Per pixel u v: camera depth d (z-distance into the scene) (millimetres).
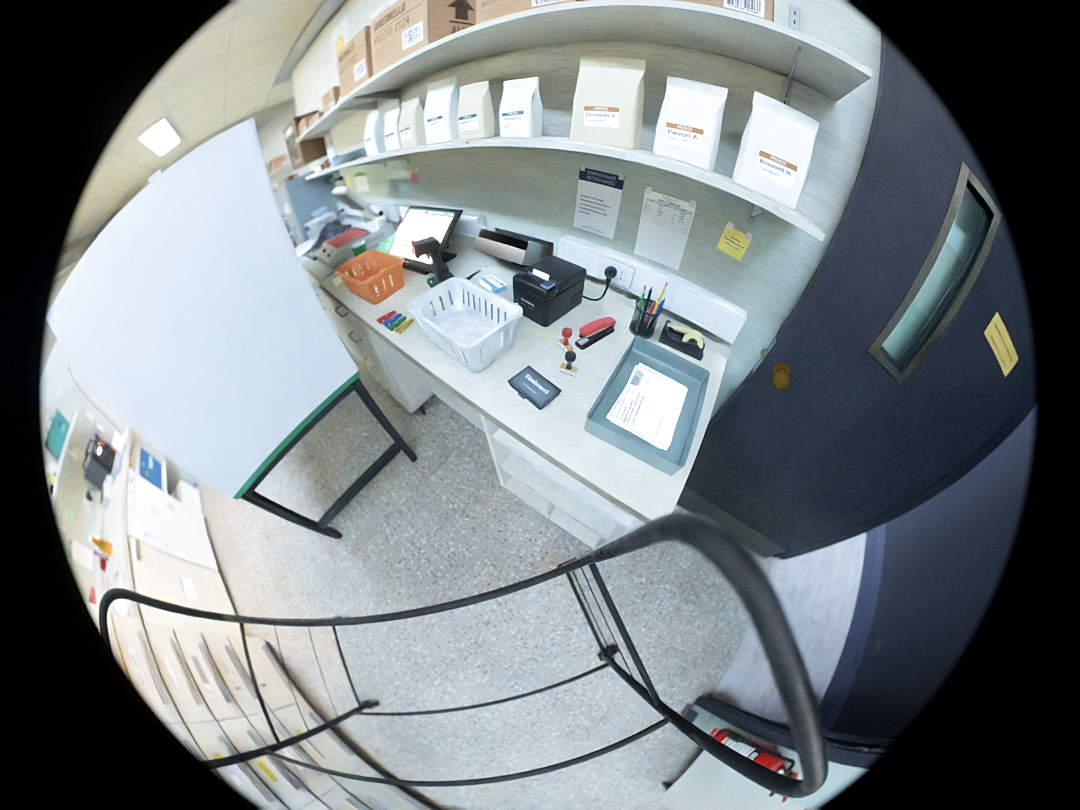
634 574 1165
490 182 887
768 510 919
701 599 1049
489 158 805
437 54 372
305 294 598
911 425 307
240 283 407
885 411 376
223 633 457
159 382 258
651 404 670
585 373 735
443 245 959
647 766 456
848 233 278
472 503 1383
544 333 822
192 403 373
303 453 1474
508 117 514
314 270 1187
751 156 294
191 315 307
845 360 432
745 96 271
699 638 919
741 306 667
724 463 958
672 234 665
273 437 674
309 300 618
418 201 1177
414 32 276
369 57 367
